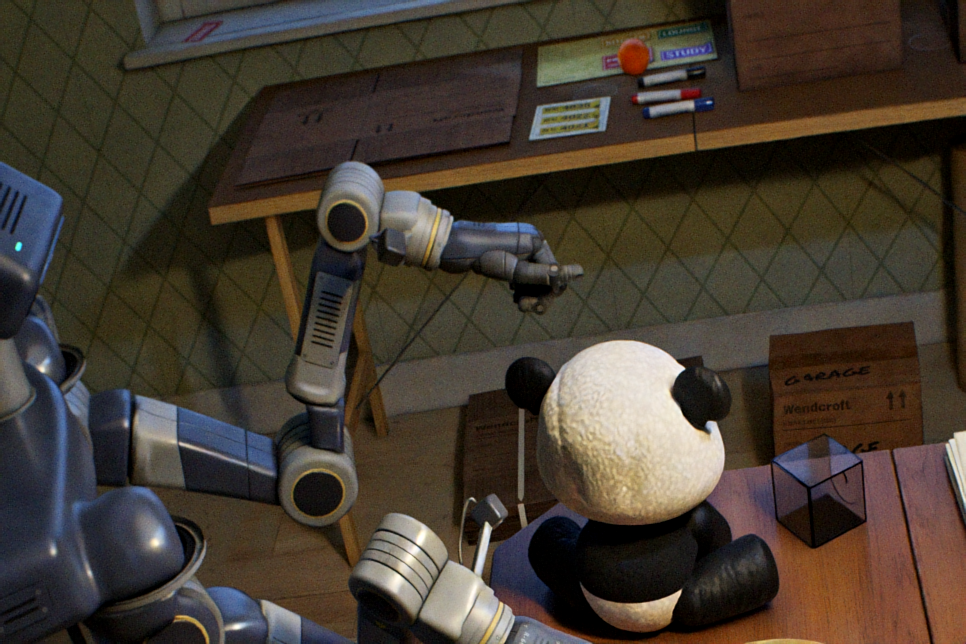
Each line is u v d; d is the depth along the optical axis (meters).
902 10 3.294
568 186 3.664
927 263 3.751
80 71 3.527
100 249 3.748
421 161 3.061
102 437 1.817
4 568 1.375
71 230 3.723
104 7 3.453
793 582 1.947
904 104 2.946
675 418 1.751
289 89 3.469
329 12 3.473
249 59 3.515
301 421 1.930
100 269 3.774
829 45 3.038
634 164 3.636
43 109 3.572
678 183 3.658
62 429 1.539
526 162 3.013
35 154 3.627
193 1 3.587
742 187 3.661
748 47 3.040
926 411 3.635
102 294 3.807
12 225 1.474
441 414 3.929
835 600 1.910
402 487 3.717
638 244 3.736
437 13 3.417
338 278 1.775
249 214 3.068
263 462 1.901
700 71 3.157
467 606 1.449
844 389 3.303
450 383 3.908
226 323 3.845
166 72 3.530
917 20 3.242
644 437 1.743
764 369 3.865
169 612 1.461
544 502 3.461
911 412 3.315
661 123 3.028
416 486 3.711
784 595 1.931
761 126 2.972
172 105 3.569
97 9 3.456
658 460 1.756
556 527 1.963
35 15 3.461
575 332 3.852
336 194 1.718
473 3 3.406
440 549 1.452
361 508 3.678
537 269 1.754
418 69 3.405
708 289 3.792
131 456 1.838
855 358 3.374
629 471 1.762
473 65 3.371
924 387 3.710
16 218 1.487
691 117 3.029
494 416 3.745
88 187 3.668
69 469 1.502
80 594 1.417
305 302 1.797
